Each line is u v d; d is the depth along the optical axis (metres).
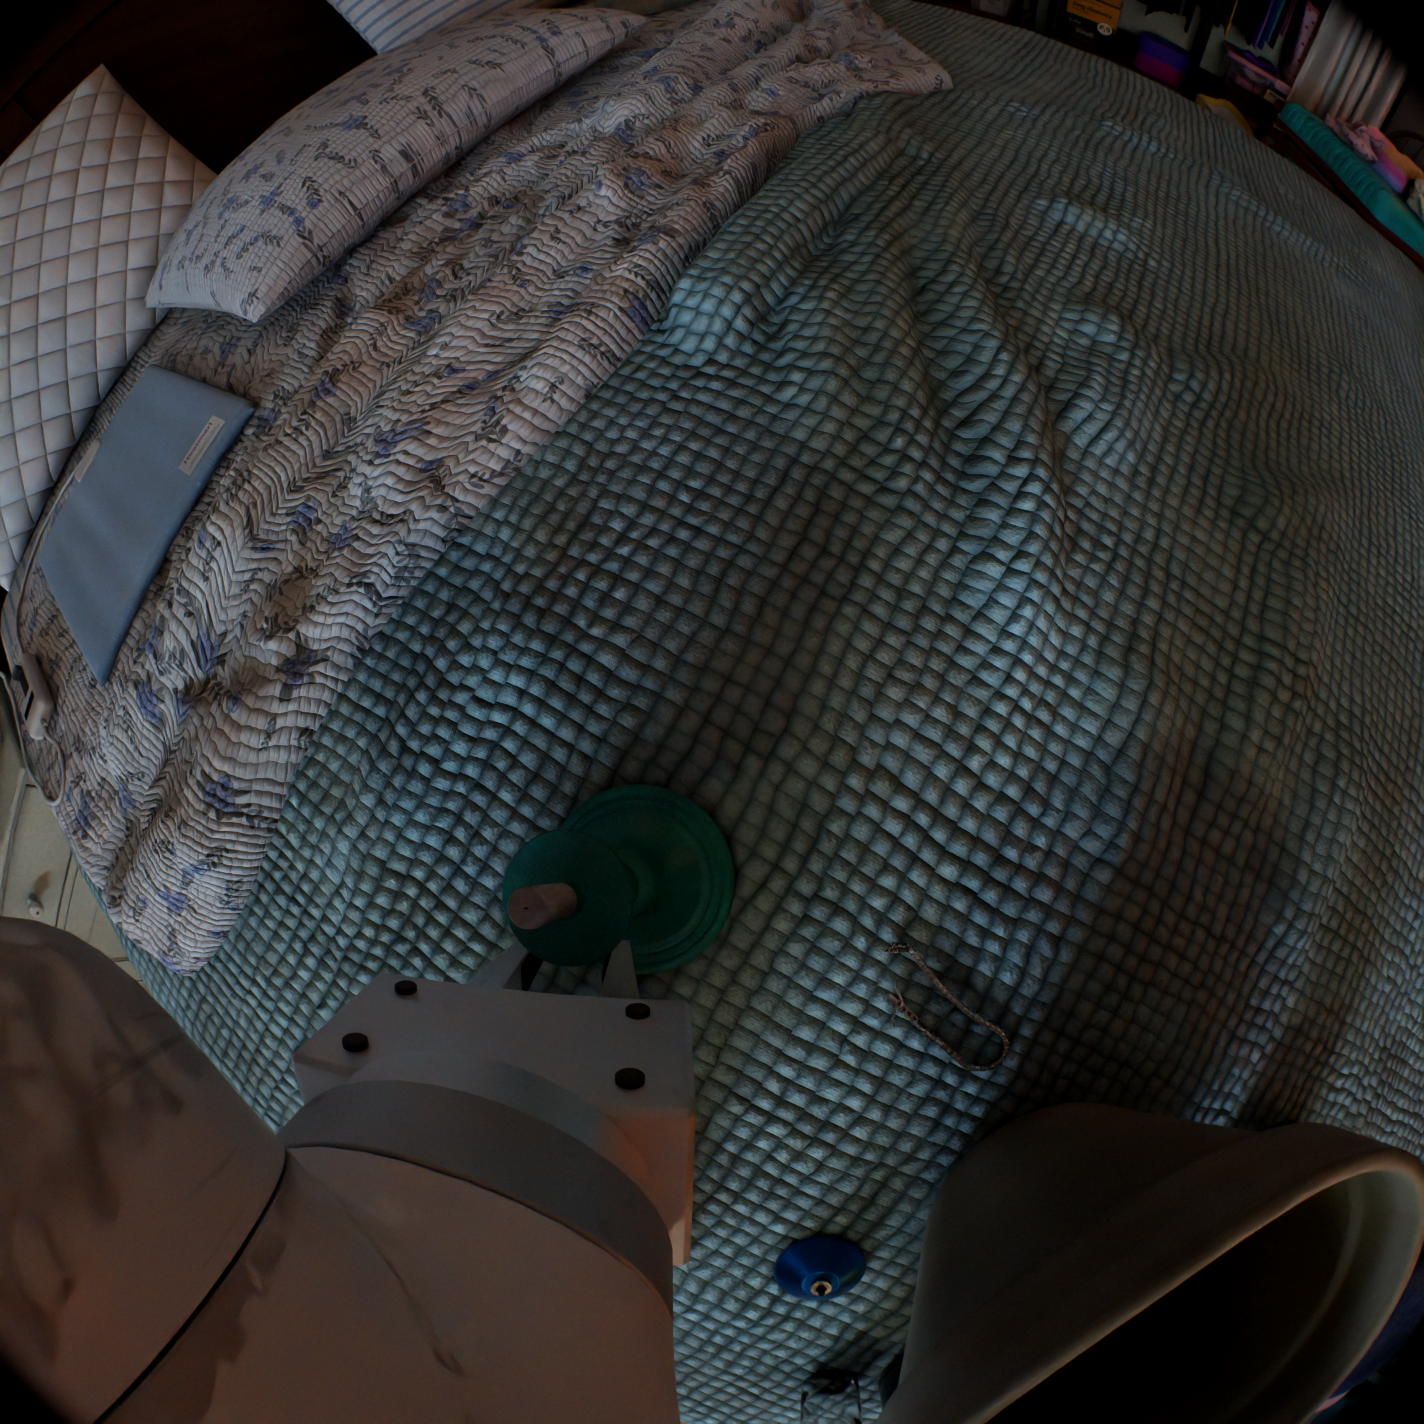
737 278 0.362
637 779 0.342
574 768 0.348
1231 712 0.297
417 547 0.372
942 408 0.365
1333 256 0.349
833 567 0.353
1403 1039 0.211
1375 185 0.369
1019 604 0.319
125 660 0.394
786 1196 0.281
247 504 0.359
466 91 0.388
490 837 0.347
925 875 0.312
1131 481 0.338
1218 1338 0.111
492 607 0.360
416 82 0.359
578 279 0.398
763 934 0.315
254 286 0.367
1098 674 0.315
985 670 0.328
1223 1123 0.243
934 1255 0.196
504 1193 0.063
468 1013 0.131
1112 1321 0.078
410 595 0.387
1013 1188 0.190
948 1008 0.295
